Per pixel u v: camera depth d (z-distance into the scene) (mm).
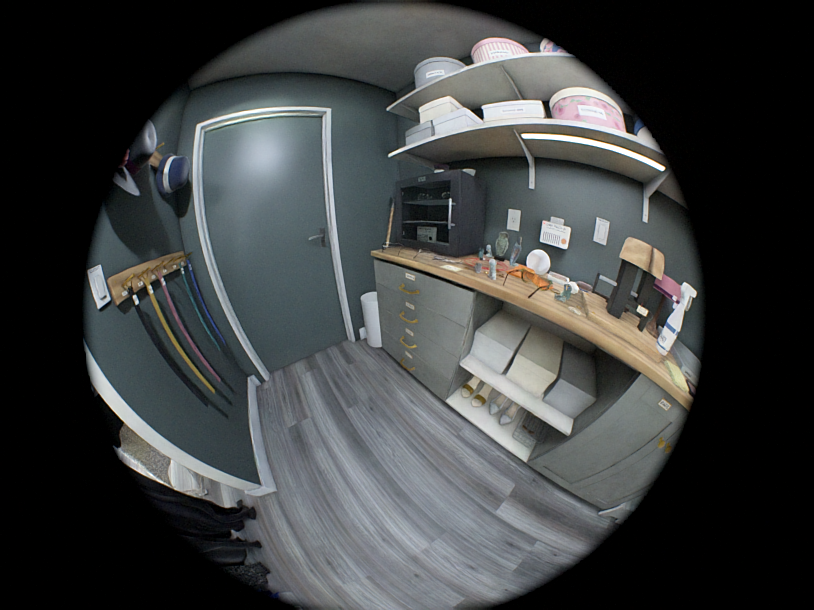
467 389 970
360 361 1416
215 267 693
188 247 490
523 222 666
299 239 1038
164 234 269
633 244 138
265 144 559
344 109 649
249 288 928
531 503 328
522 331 692
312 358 1437
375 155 991
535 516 247
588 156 192
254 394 989
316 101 510
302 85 365
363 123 789
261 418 857
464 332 662
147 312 184
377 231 1321
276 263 999
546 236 570
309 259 1147
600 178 227
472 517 378
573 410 376
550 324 696
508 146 434
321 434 842
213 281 684
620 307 227
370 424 928
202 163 340
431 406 1027
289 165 744
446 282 655
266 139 542
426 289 761
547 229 552
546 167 423
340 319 1533
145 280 158
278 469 581
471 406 890
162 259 270
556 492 307
